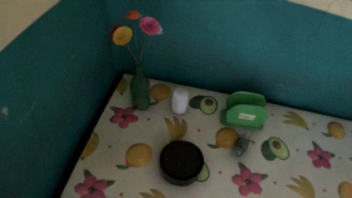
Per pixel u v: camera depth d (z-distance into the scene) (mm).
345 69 620
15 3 340
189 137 661
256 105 690
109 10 676
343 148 657
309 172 600
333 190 563
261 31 613
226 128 690
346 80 646
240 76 746
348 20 515
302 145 661
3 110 369
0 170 378
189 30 667
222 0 577
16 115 405
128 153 615
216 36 661
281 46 629
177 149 582
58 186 607
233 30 633
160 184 563
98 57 706
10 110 387
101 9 649
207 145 647
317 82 683
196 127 686
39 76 453
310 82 691
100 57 720
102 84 780
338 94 693
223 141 659
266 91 765
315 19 543
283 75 700
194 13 624
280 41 619
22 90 410
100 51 710
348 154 642
